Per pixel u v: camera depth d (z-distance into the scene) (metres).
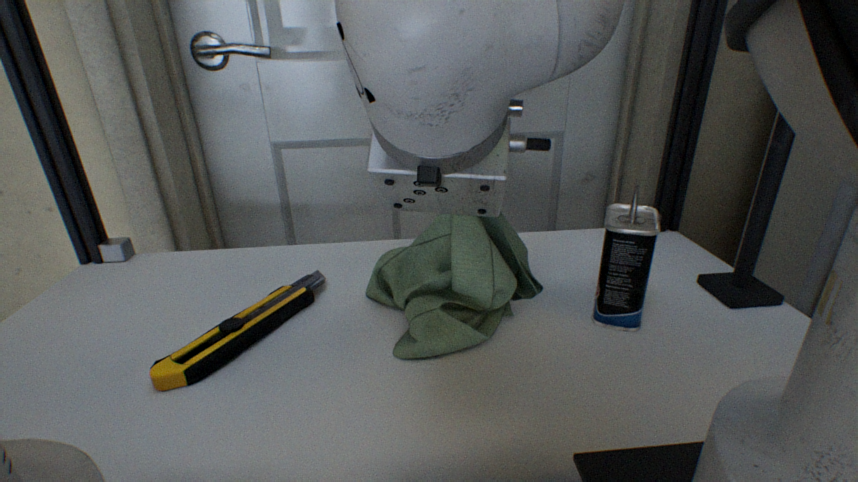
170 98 0.770
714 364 0.402
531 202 0.965
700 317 0.470
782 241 0.758
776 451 0.189
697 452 0.286
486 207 0.309
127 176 0.742
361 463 0.315
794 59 0.075
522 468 0.309
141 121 0.718
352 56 0.180
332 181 0.908
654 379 0.386
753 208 0.469
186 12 0.764
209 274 0.582
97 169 0.748
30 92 0.530
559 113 0.891
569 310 0.487
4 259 0.796
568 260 0.598
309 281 0.528
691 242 0.642
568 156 0.929
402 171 0.269
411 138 0.212
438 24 0.157
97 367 0.416
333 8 0.783
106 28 0.654
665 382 0.383
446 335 0.419
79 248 0.606
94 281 0.571
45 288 0.826
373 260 0.610
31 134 0.543
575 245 0.641
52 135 0.545
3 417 0.362
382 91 0.180
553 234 0.679
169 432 0.344
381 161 0.271
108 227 0.790
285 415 0.357
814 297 0.650
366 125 0.867
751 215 0.473
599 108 0.894
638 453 0.286
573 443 0.327
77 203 0.581
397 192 0.298
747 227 0.479
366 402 0.368
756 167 0.853
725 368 0.397
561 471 0.306
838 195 0.599
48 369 0.415
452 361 0.414
